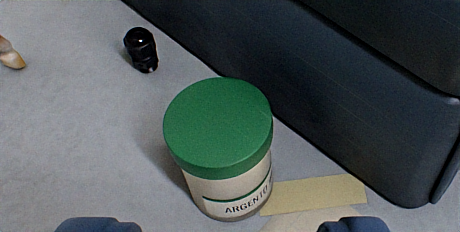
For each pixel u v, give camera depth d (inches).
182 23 12.36
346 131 10.42
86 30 13.47
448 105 7.89
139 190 11.00
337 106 10.01
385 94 8.69
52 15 13.68
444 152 9.10
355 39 8.38
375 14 7.55
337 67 9.13
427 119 8.37
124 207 10.76
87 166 11.23
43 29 13.37
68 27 13.48
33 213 10.52
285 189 11.28
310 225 10.85
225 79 9.65
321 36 8.84
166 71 12.91
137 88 12.53
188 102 9.28
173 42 13.48
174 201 10.92
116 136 11.72
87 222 2.87
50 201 10.70
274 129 12.17
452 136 8.66
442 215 11.24
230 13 10.46
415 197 10.58
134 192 10.97
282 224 10.81
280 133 12.12
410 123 8.75
